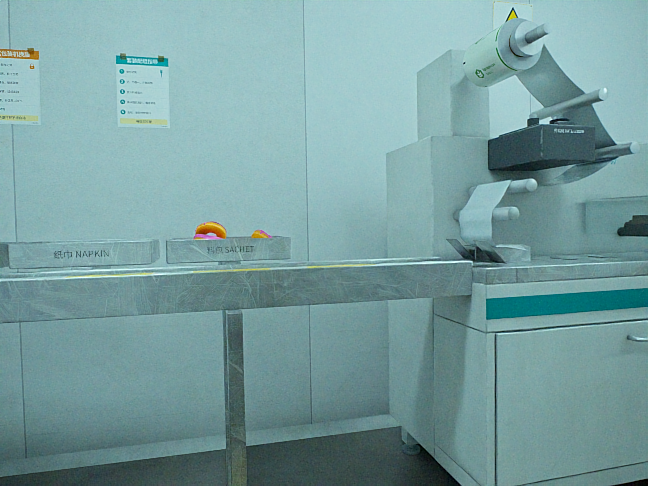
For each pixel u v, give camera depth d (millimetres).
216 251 1449
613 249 1846
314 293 1297
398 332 1962
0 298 1110
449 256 1671
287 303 1279
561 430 1419
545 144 1430
